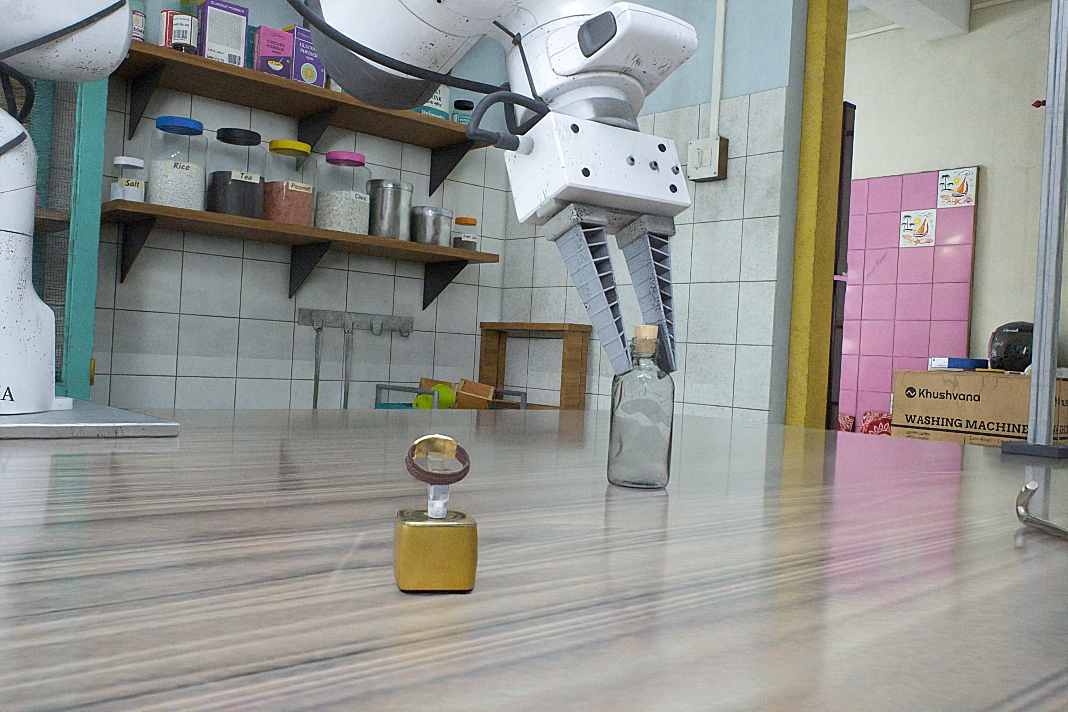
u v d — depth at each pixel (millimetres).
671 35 576
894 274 5120
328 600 284
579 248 578
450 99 2741
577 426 1065
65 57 761
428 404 2403
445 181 2730
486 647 247
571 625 272
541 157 581
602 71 597
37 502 417
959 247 4858
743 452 855
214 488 484
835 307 2982
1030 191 4632
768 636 272
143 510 412
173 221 2048
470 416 1133
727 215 2253
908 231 5070
